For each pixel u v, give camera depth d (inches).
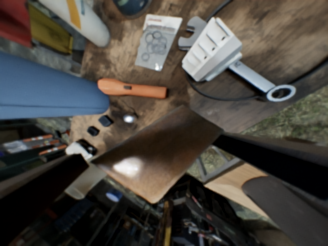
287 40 4.54
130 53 7.30
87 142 14.90
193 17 4.97
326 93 24.18
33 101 5.00
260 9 4.46
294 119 28.29
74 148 12.90
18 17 18.41
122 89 7.00
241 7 4.63
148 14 5.98
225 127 7.03
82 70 9.58
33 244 84.71
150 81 7.62
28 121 101.02
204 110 7.07
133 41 6.89
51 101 5.66
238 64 5.10
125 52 7.40
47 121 85.84
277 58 4.87
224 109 6.59
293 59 4.70
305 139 27.57
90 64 8.96
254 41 4.91
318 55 4.41
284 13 4.28
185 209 33.56
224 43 2.89
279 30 4.51
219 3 4.81
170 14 5.62
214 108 6.79
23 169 77.46
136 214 99.11
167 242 26.90
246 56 5.22
